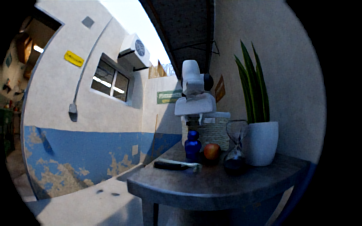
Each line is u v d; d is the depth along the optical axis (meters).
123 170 1.571
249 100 0.253
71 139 0.767
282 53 0.117
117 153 1.496
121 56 1.474
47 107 0.506
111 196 0.795
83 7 0.521
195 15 0.696
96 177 0.984
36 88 0.360
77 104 0.878
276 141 0.132
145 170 0.231
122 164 1.574
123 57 1.655
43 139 0.428
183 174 0.212
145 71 2.553
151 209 0.151
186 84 0.367
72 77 0.778
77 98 0.875
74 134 0.815
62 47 0.545
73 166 0.708
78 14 0.523
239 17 0.291
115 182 1.151
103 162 1.176
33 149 0.284
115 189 0.969
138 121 2.218
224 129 0.428
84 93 0.969
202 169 0.233
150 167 0.255
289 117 0.139
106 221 0.380
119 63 1.568
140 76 2.309
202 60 1.559
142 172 0.217
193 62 0.392
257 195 0.072
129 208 0.660
